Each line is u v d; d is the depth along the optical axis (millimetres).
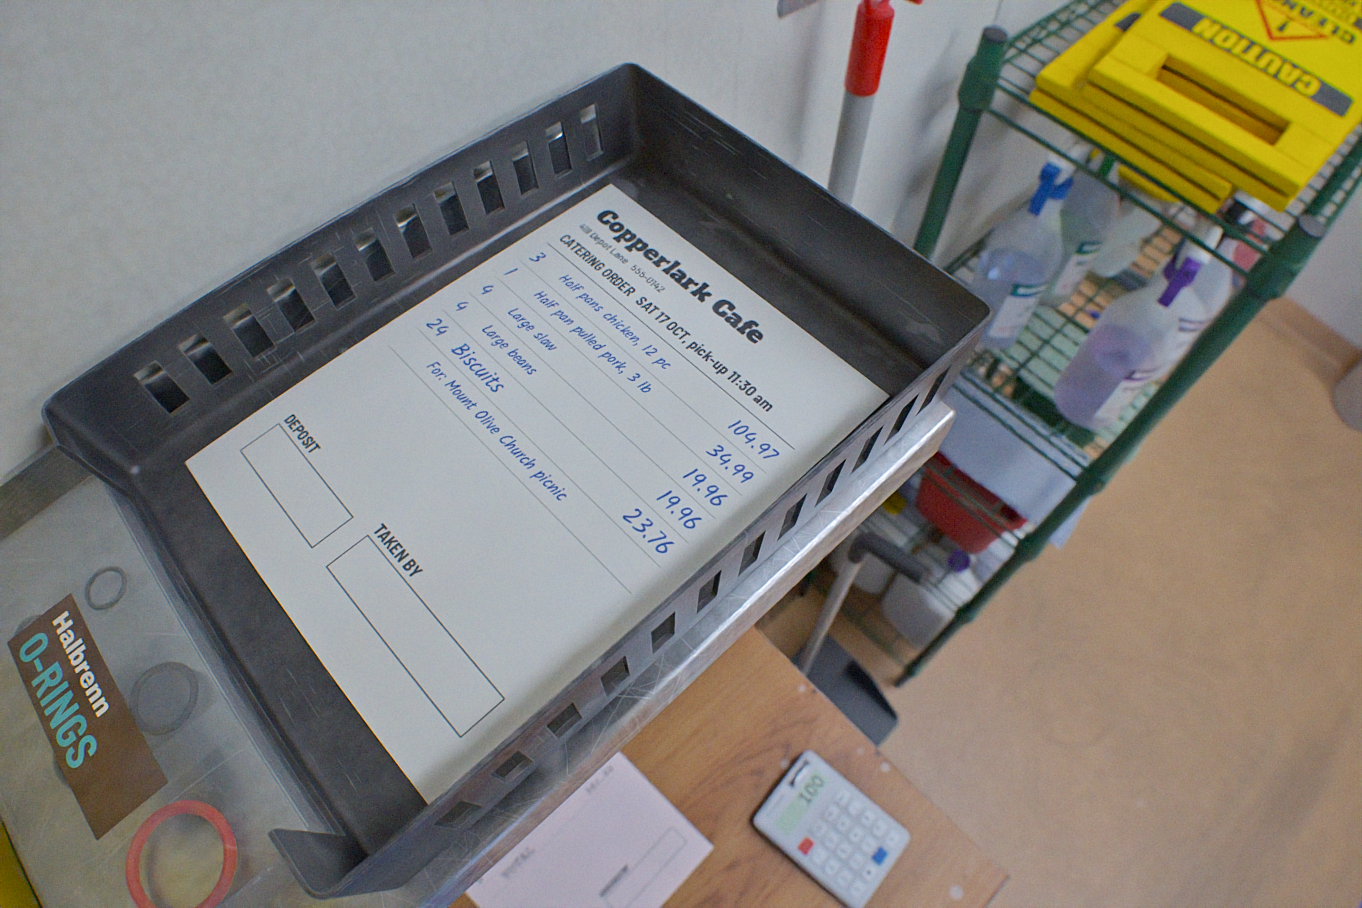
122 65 257
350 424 368
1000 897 1595
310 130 334
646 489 355
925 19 641
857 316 407
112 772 258
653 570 336
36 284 284
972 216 1076
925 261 350
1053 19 757
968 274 1255
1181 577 1973
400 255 394
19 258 272
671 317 406
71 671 275
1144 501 2082
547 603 327
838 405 381
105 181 280
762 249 431
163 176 297
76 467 345
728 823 821
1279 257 580
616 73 417
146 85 269
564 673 313
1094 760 1741
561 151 448
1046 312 1293
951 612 1501
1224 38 633
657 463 362
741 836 815
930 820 827
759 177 398
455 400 376
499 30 369
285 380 381
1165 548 2013
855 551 1028
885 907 783
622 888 785
